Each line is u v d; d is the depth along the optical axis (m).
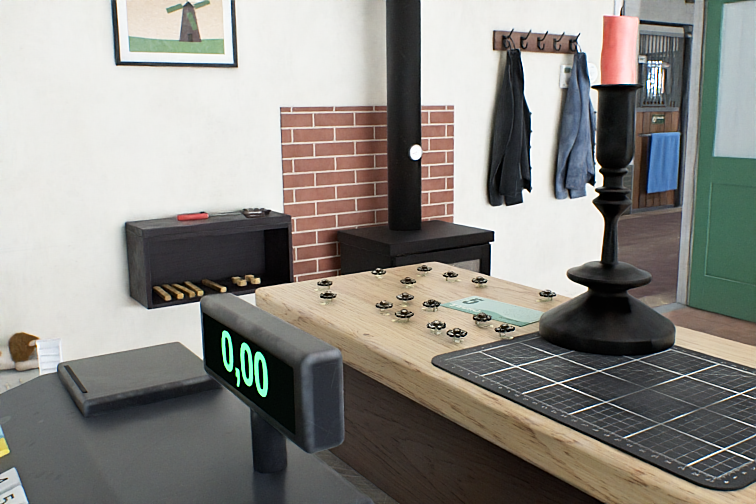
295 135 3.218
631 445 0.501
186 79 2.931
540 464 0.550
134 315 2.958
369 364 0.743
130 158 2.859
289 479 0.498
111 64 2.768
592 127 4.016
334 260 3.420
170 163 2.947
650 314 0.711
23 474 0.534
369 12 3.337
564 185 4.085
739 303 4.684
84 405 0.601
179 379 0.647
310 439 0.432
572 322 0.707
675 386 0.605
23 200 2.673
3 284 2.678
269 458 0.504
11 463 0.554
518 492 0.666
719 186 4.732
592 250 4.398
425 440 0.782
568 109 3.989
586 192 4.295
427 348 0.717
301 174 3.262
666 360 0.667
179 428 0.580
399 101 3.141
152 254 2.956
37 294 2.747
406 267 1.083
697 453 0.487
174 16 2.858
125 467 0.517
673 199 9.873
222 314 0.524
